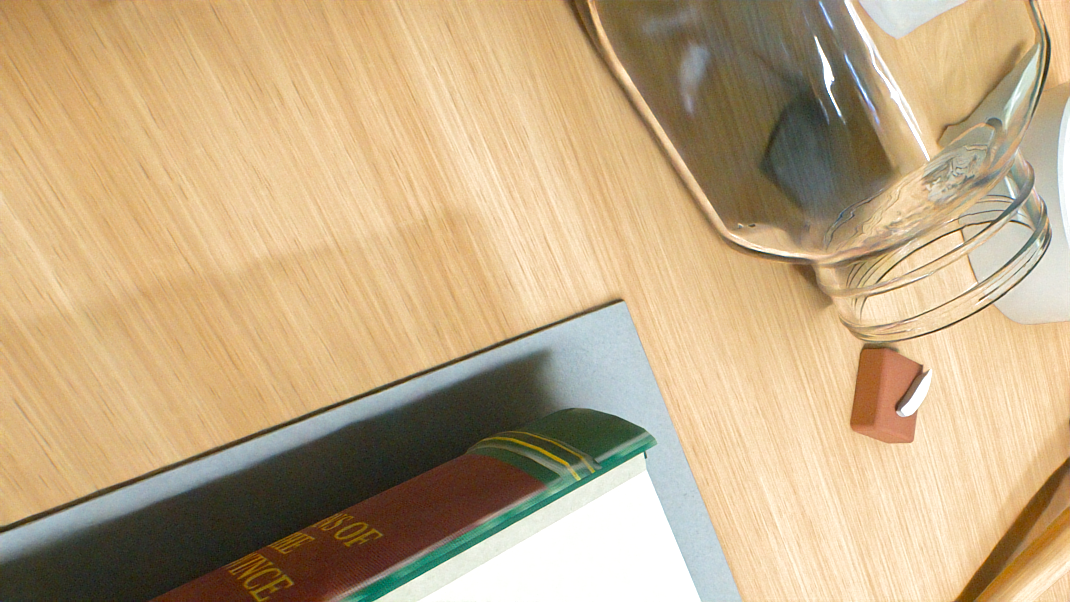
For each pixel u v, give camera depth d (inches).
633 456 5.49
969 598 12.59
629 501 5.56
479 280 6.86
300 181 5.88
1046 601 14.49
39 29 4.87
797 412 9.74
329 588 4.25
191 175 5.41
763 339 9.32
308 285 5.92
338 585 4.27
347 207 6.11
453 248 6.70
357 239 6.16
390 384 6.34
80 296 5.01
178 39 5.36
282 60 5.80
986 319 12.98
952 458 12.24
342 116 6.09
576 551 5.26
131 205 5.19
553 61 7.37
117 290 5.13
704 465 8.67
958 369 12.37
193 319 5.42
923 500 11.68
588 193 7.64
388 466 6.22
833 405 10.22
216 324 5.51
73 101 4.98
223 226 5.54
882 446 10.97
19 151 4.81
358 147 6.17
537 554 5.06
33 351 4.85
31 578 4.76
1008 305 12.87
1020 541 13.79
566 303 7.47
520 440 5.57
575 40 7.54
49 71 4.90
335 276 6.05
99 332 5.07
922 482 11.66
